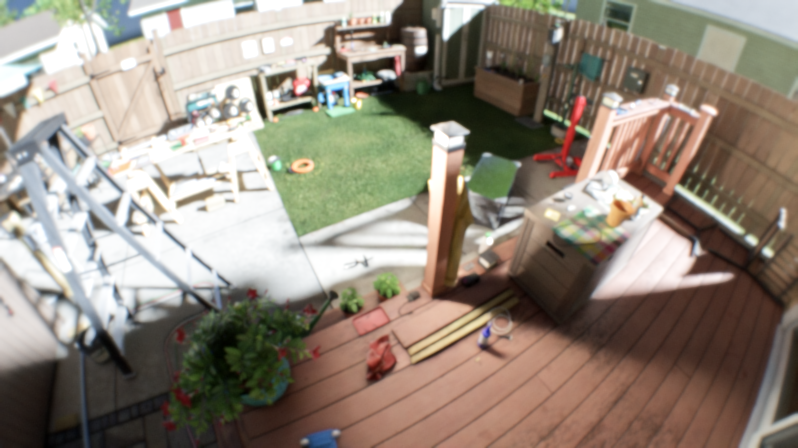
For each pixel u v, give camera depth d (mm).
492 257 2042
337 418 1365
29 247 1664
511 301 1854
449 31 5423
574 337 1677
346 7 4943
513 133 4632
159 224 1723
